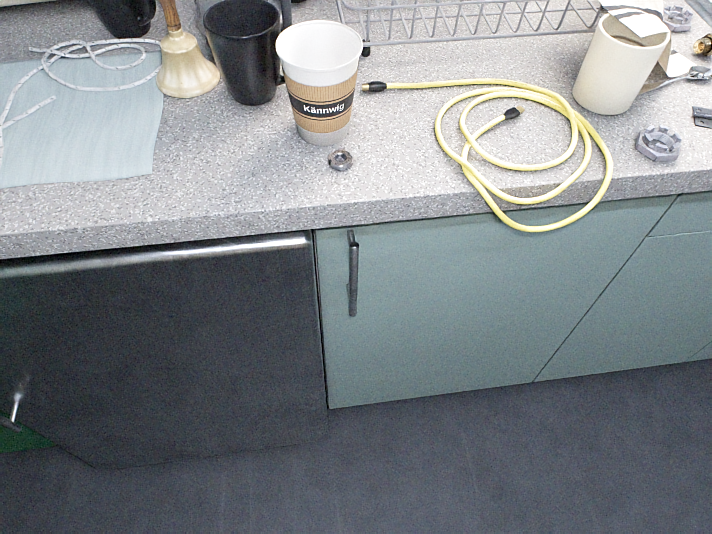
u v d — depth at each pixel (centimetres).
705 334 113.7
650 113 64.7
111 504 119.7
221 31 60.6
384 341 93.3
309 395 98.9
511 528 118.6
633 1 62.8
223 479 123.4
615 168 58.8
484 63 70.3
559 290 86.8
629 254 80.2
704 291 95.3
